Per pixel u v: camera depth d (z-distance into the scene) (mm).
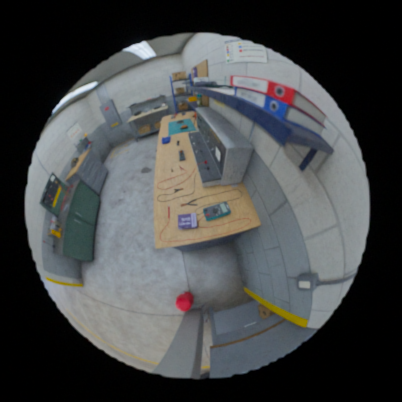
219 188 852
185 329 592
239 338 358
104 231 1693
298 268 334
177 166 999
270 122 128
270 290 565
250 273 958
